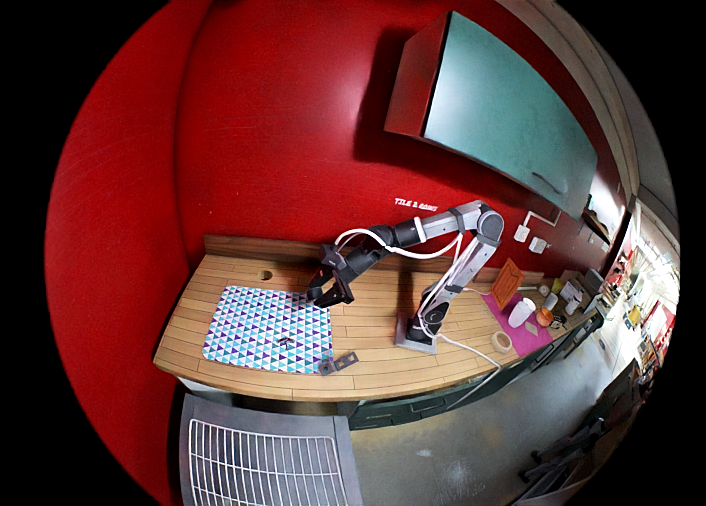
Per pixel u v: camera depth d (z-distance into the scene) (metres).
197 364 0.383
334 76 0.490
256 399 1.022
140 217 0.383
